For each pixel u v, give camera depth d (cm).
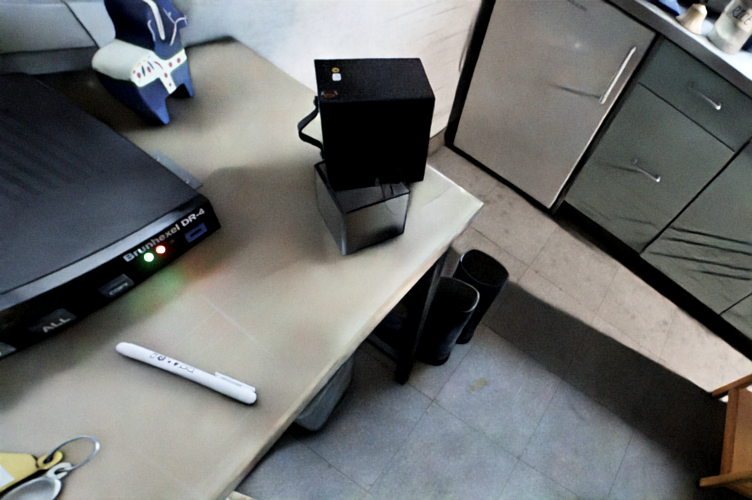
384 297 43.1
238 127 47.2
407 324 79.3
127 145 35.5
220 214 40.7
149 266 33.7
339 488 91.8
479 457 107.9
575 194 149.8
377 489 94.8
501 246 147.5
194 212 35.0
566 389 127.7
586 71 115.2
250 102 50.0
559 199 157.6
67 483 26.4
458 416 111.8
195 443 30.0
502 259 144.8
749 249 128.8
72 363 29.7
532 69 122.8
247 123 48.0
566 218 166.6
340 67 39.6
